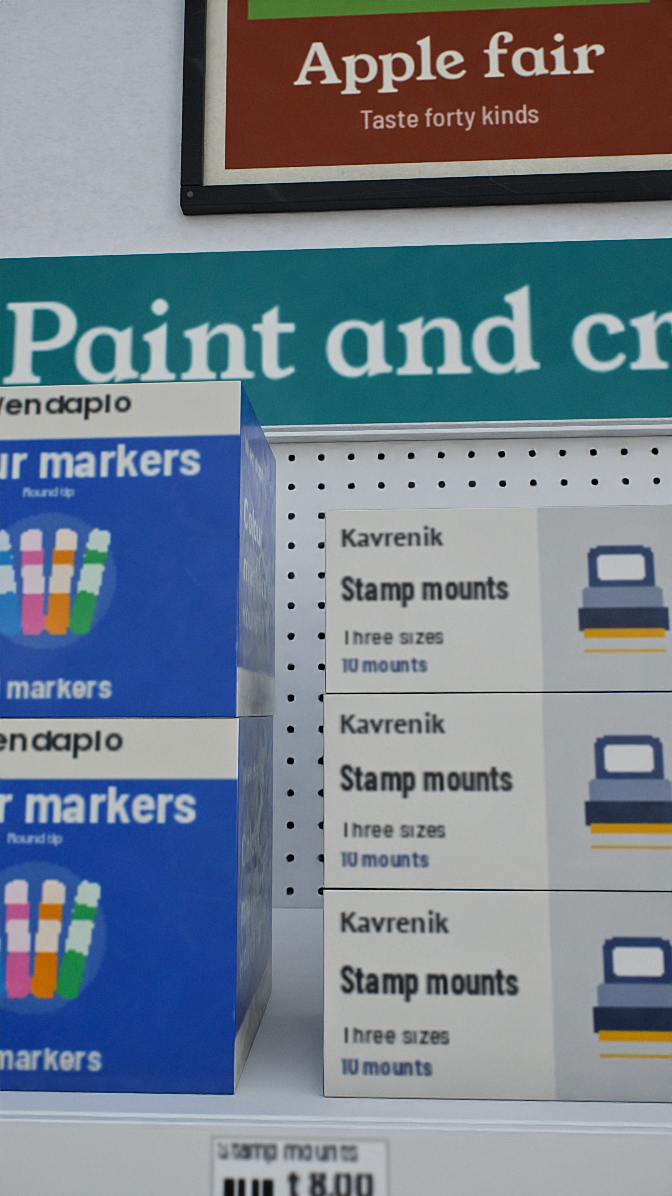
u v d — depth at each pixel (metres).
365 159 0.766
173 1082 0.333
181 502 0.365
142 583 0.361
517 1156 0.305
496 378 0.727
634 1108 0.320
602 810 0.339
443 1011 0.332
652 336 0.725
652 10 0.773
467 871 0.339
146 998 0.338
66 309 0.755
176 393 0.372
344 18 0.787
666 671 0.345
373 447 0.692
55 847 0.348
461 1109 0.319
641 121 0.758
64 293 0.757
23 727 0.355
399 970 0.334
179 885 0.343
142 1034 0.336
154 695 0.354
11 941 0.343
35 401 0.375
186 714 0.352
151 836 0.347
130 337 0.749
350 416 0.729
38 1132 0.314
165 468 0.367
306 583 0.679
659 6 0.773
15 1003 0.340
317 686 0.668
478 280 0.740
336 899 0.339
